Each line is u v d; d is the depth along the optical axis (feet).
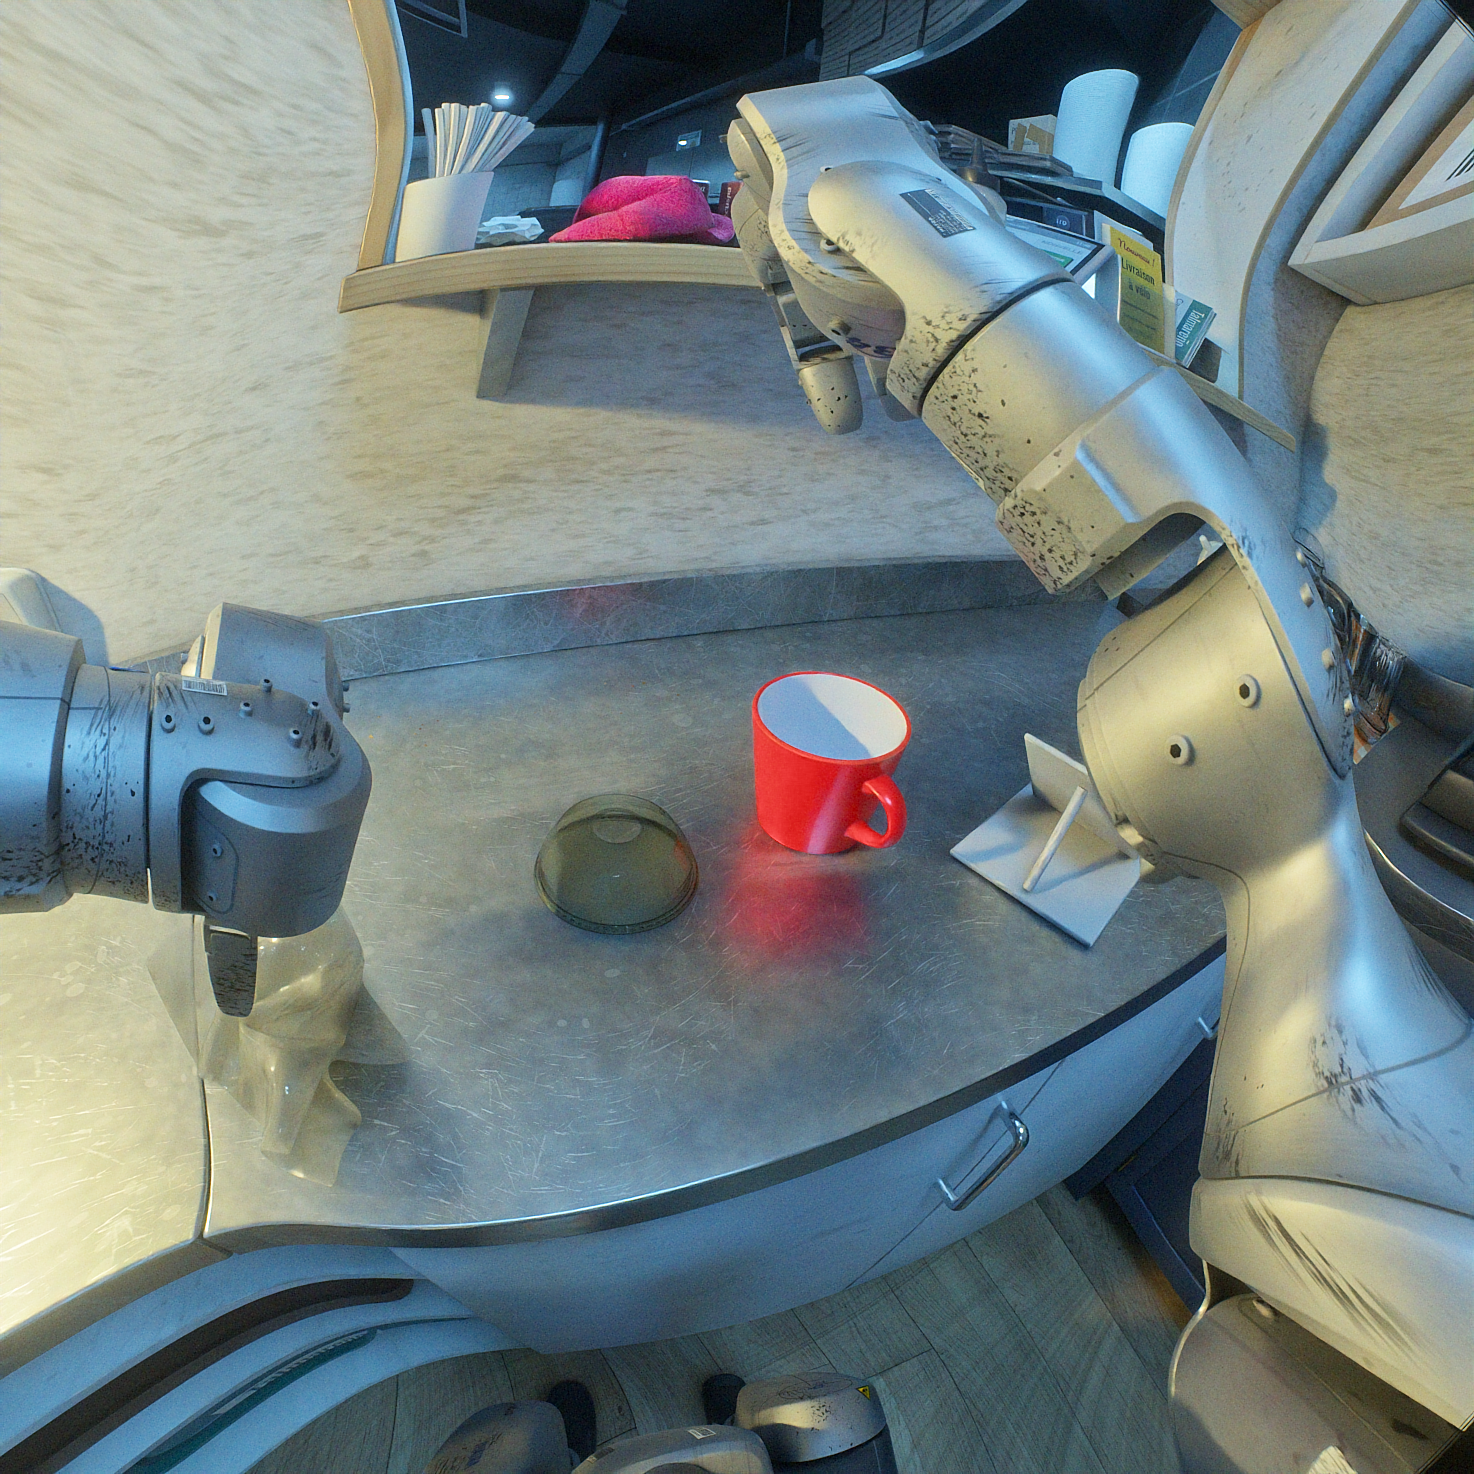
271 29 1.073
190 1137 0.868
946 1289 3.183
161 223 1.144
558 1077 1.211
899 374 0.529
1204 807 0.463
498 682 2.123
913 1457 2.303
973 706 2.291
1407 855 1.772
